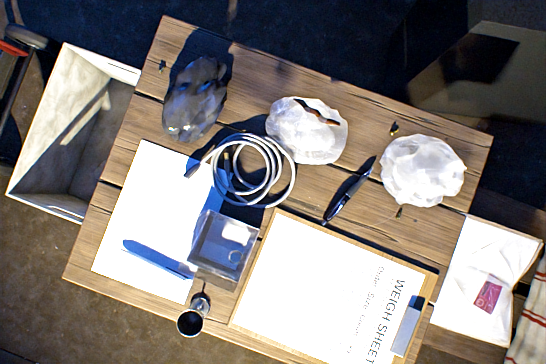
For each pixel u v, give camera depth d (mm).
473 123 1563
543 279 1328
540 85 1099
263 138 762
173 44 782
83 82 1378
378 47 1572
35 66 1566
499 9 794
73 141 1453
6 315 1533
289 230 766
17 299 1536
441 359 1533
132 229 769
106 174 773
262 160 775
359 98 780
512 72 1040
